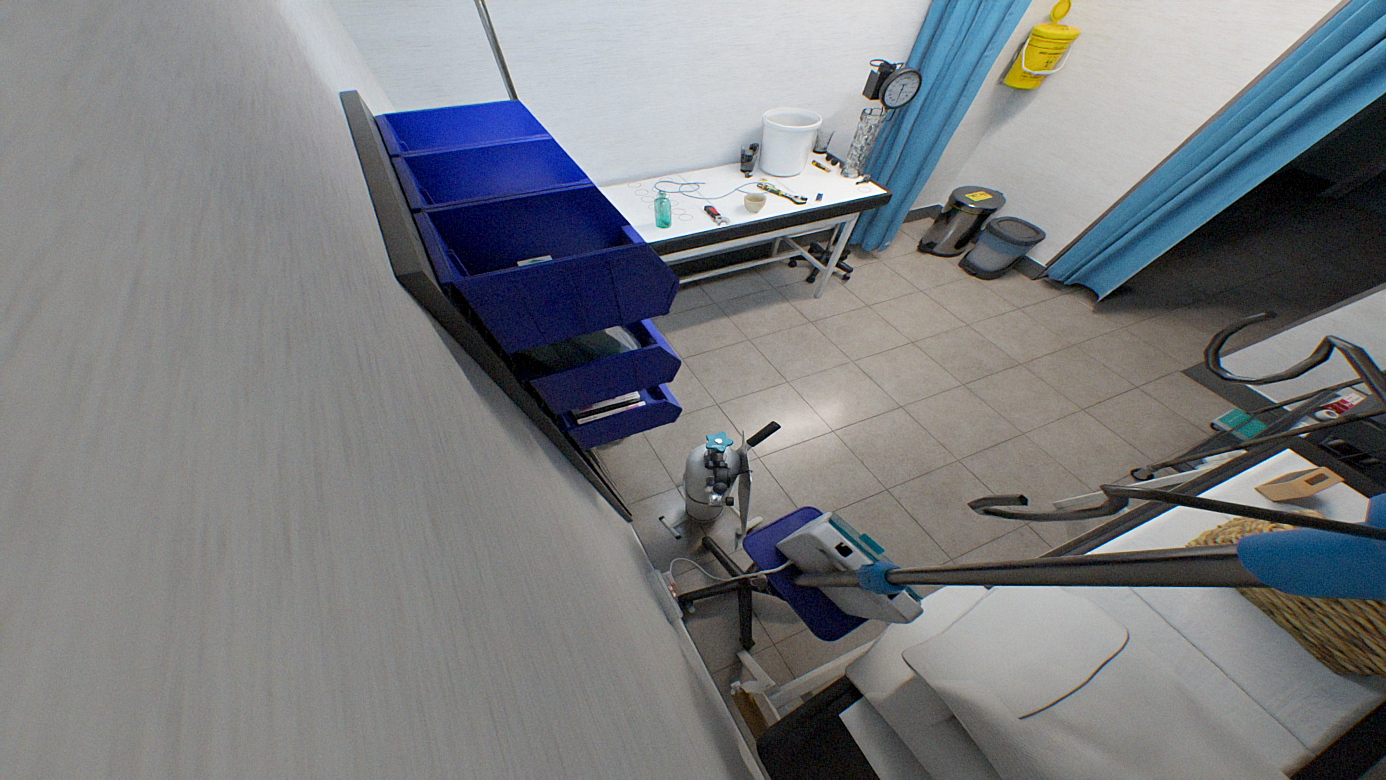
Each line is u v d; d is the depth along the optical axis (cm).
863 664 72.1
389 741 10.0
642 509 174.2
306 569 10.3
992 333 238.7
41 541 6.2
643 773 25.8
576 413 79.5
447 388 29.4
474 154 49.3
